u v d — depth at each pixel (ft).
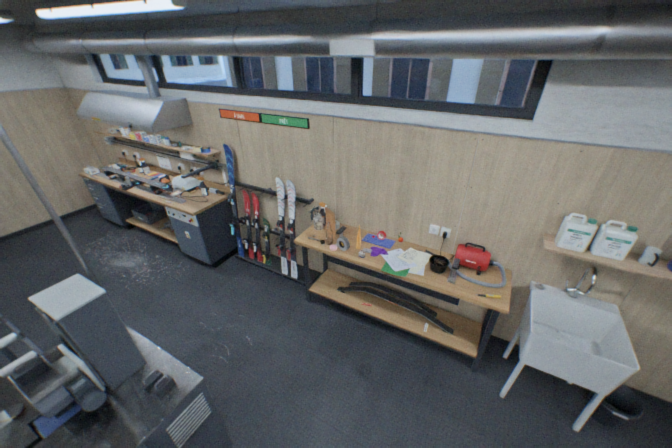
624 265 6.155
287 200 11.106
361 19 6.977
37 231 15.416
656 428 7.409
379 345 9.447
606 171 6.093
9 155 14.100
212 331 9.933
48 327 10.131
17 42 13.468
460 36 4.941
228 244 13.061
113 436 4.680
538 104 6.259
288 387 8.285
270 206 11.739
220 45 7.394
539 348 6.594
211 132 11.392
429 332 9.009
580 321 7.410
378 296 9.704
